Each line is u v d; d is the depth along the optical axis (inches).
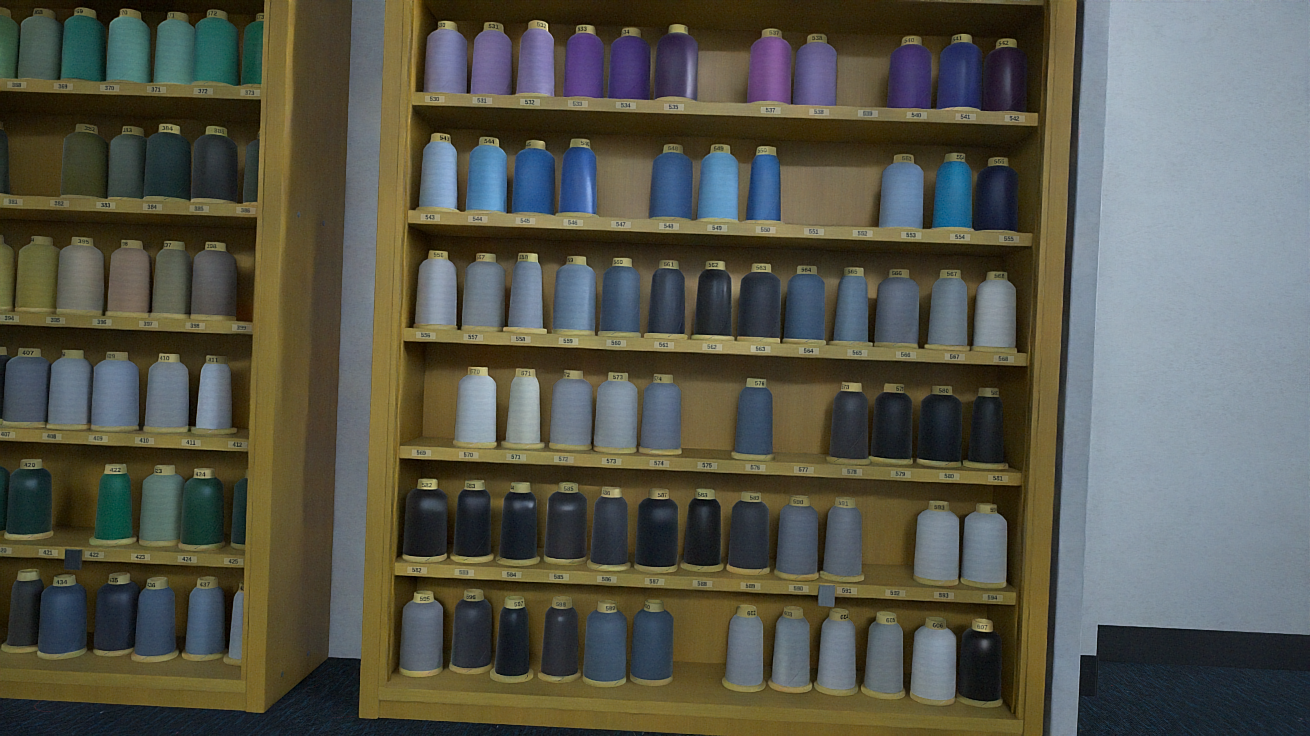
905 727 54.57
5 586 63.21
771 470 55.75
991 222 56.81
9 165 62.84
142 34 57.88
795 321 57.31
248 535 55.30
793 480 61.61
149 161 57.10
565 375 58.42
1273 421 71.33
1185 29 71.15
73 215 59.27
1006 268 60.33
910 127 56.63
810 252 61.40
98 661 57.54
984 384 61.18
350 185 65.18
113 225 62.69
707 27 61.07
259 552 55.29
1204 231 71.30
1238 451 71.43
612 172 61.70
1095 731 57.85
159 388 58.08
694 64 56.49
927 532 56.55
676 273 57.60
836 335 57.81
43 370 58.37
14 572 63.18
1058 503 54.35
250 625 55.36
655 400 57.29
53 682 55.74
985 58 57.31
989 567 56.08
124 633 58.81
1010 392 58.64
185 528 57.57
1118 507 71.74
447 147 56.89
